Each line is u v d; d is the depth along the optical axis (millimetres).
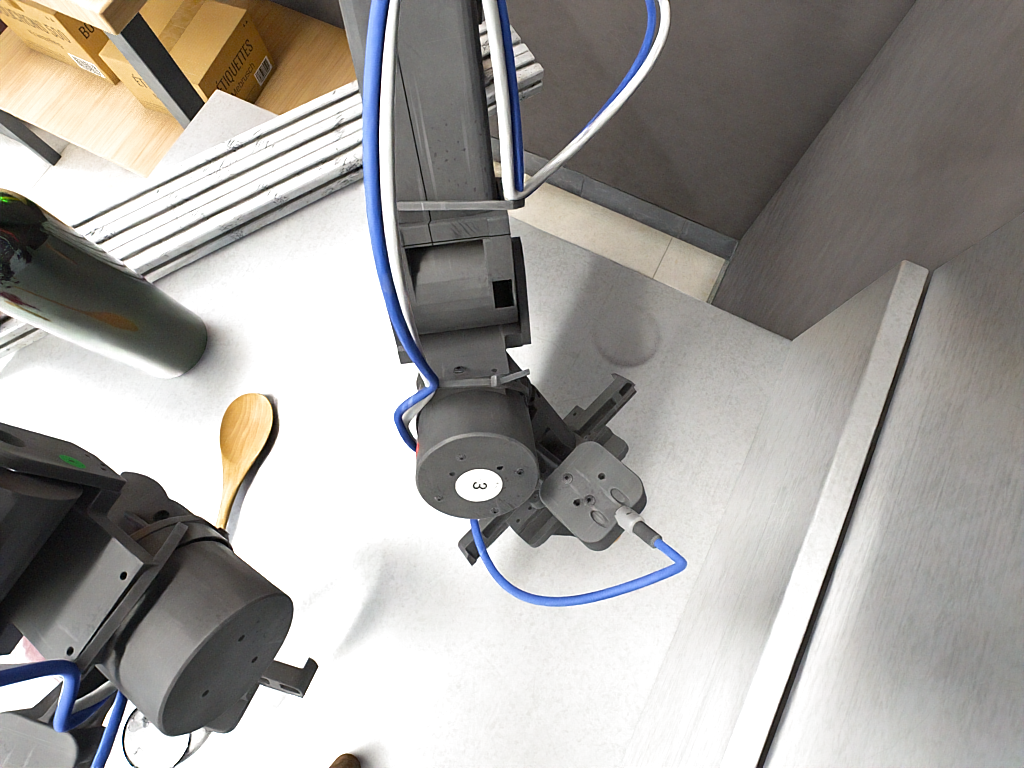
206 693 209
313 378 514
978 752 177
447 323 286
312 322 529
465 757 430
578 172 1491
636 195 1464
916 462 283
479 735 434
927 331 331
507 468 269
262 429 497
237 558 233
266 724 438
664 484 482
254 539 477
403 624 457
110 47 1184
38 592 199
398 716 438
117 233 528
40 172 1647
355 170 558
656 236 1547
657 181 1376
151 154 1298
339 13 1366
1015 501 211
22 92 1357
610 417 403
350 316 530
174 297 539
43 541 189
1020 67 383
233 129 590
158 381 516
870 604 265
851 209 622
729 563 407
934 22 638
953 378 285
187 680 194
